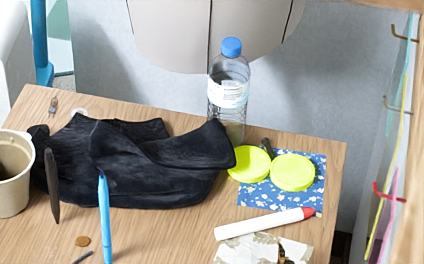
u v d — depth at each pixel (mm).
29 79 1572
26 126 1233
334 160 1209
